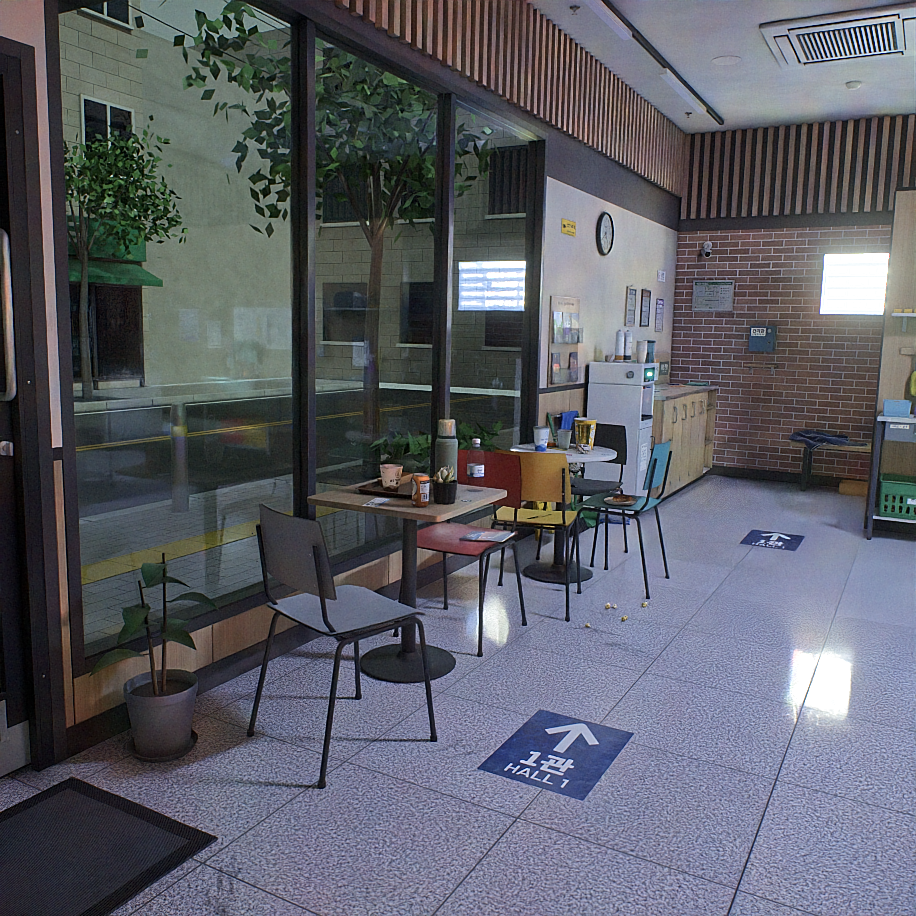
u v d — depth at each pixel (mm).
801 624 4081
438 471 3318
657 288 7855
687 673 3461
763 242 7919
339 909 2009
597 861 2214
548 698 3197
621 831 2351
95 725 2756
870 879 2161
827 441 7467
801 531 6038
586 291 6273
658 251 7780
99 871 2116
